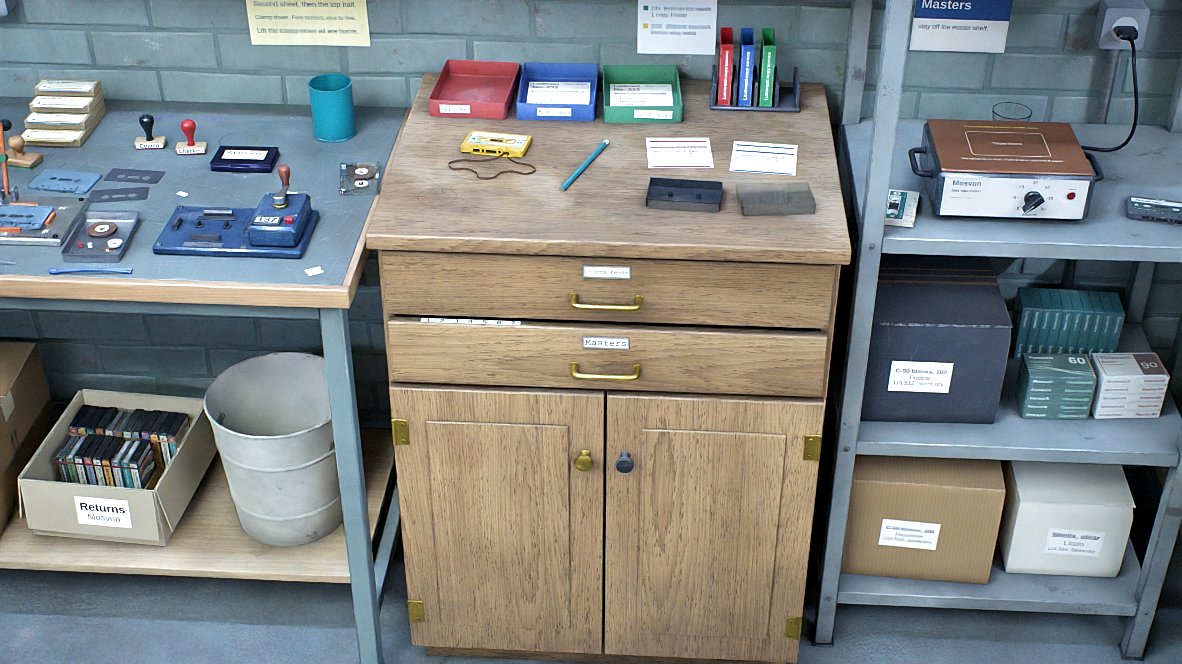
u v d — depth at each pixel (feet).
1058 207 7.500
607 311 7.309
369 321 9.717
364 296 9.600
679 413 7.625
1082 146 8.246
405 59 8.670
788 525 7.992
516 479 7.912
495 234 7.085
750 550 8.088
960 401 8.206
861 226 7.477
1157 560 8.486
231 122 8.594
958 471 8.574
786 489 7.857
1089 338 8.675
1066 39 8.368
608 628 8.492
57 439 9.197
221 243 7.369
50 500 8.795
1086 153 7.794
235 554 8.858
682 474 7.826
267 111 8.715
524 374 7.548
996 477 8.530
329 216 7.690
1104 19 8.136
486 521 8.087
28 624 9.143
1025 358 8.322
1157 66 8.424
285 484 8.601
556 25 8.503
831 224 7.169
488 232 7.100
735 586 8.239
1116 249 7.410
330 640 9.036
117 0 8.580
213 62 8.756
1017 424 8.292
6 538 8.971
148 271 7.240
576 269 7.187
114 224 7.573
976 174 7.442
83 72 8.847
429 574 8.345
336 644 9.009
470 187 7.471
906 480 8.508
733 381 7.495
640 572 8.224
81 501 8.766
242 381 9.001
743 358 7.415
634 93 8.360
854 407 8.024
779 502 7.893
